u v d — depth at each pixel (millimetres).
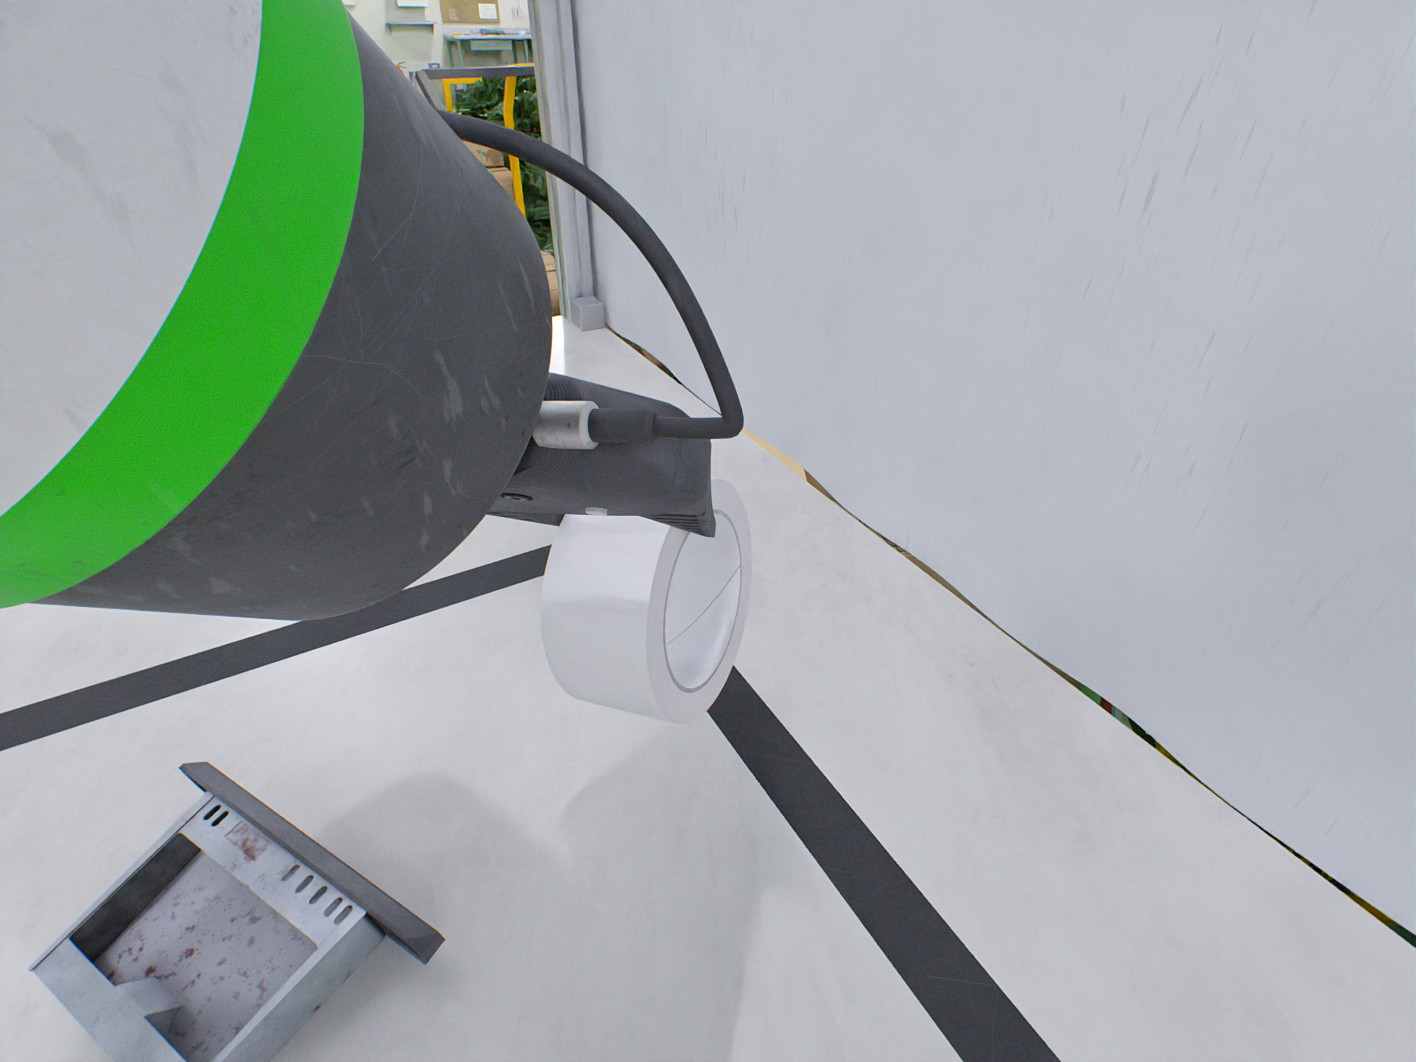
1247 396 366
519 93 3581
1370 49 292
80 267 61
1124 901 378
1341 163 310
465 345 109
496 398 119
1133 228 385
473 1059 318
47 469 69
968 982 345
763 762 446
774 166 638
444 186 105
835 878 386
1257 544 379
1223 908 376
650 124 807
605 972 347
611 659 285
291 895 337
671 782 433
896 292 545
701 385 856
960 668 513
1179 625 431
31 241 58
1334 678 361
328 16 84
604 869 389
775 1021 331
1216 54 332
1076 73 393
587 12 855
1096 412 432
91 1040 322
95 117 59
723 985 343
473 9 10635
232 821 366
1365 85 296
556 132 933
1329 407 336
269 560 103
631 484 179
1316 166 317
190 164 66
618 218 146
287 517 98
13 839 398
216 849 356
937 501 577
